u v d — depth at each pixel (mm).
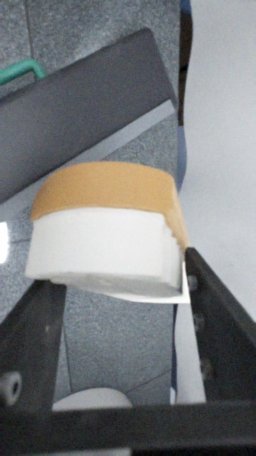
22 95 193
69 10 259
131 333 403
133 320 398
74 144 220
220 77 293
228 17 282
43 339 80
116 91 226
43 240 74
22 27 243
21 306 70
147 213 70
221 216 310
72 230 69
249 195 282
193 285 96
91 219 69
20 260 293
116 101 229
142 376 439
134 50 226
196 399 438
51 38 257
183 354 443
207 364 82
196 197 351
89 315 357
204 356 89
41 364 78
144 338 419
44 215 77
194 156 361
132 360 418
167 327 440
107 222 68
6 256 285
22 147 201
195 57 329
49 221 75
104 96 222
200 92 322
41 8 247
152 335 427
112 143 232
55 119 208
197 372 416
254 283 300
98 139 229
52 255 69
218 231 317
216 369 77
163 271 77
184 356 441
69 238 69
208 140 329
